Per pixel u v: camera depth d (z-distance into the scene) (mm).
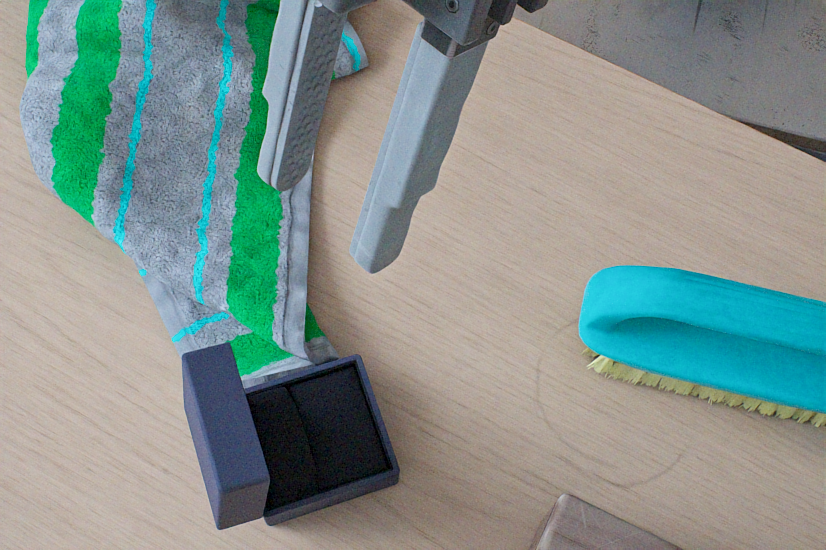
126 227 527
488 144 579
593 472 507
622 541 440
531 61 601
